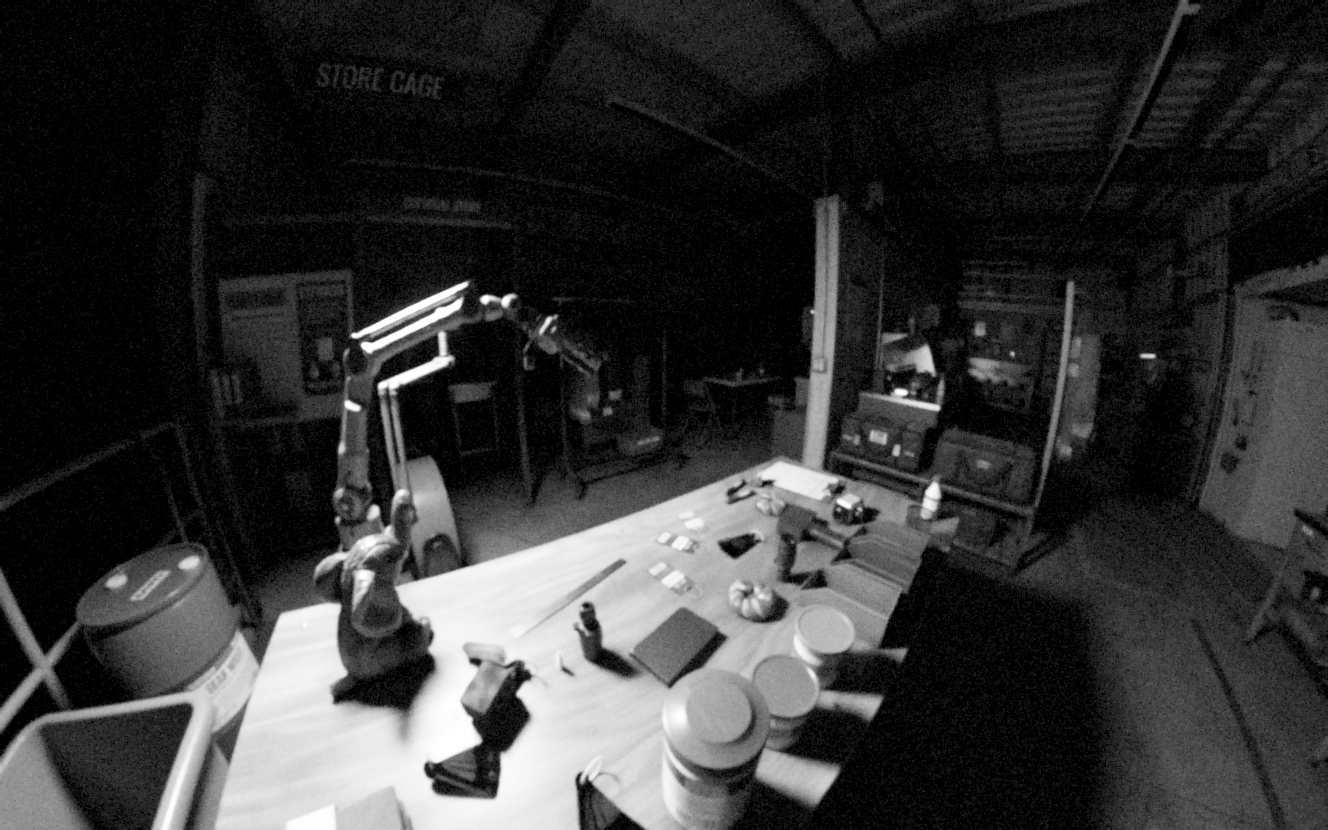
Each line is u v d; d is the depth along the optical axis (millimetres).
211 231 1007
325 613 488
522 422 2589
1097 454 3470
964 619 1424
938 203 5087
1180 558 1174
